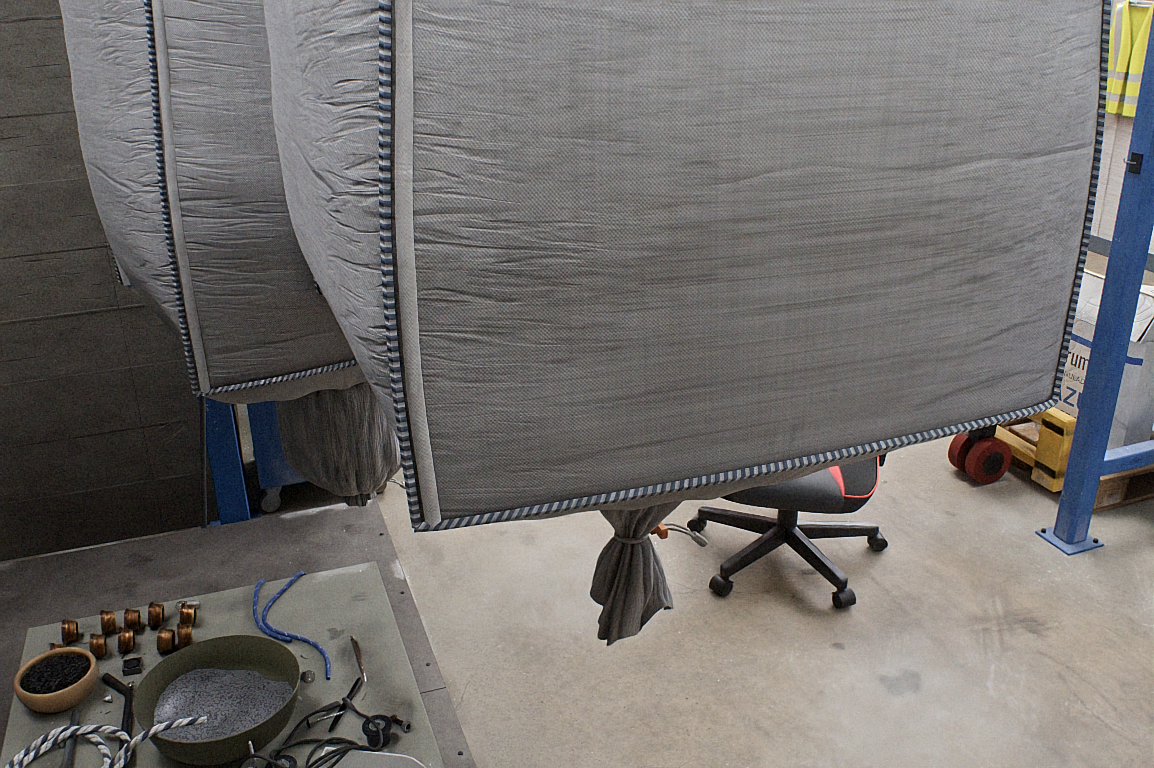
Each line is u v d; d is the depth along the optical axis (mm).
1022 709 2633
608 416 1190
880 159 1137
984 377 1386
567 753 2520
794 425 1293
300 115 1231
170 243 1896
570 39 999
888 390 1322
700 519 3466
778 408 1270
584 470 1215
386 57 998
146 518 3473
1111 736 2528
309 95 1161
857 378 1290
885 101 1112
